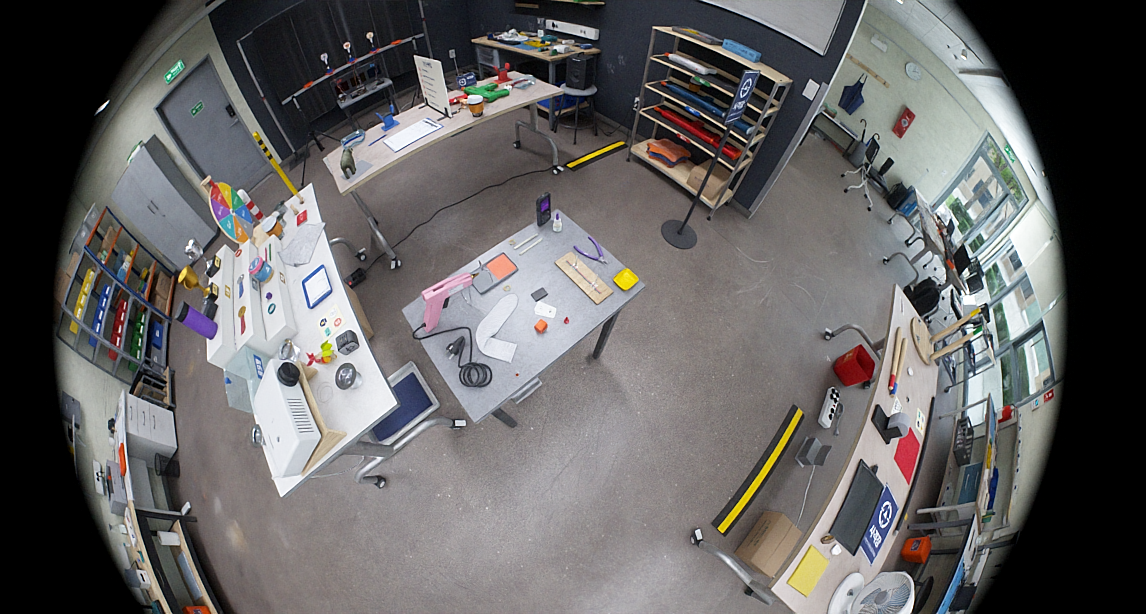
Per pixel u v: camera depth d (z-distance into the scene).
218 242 2.063
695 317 1.709
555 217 1.042
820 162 2.798
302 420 0.589
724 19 1.120
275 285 0.849
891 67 1.397
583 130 2.565
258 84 1.549
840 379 1.515
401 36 2.301
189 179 1.471
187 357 1.431
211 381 1.377
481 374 0.793
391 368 1.535
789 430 1.380
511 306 0.878
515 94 1.564
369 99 2.872
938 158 1.547
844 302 1.803
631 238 1.957
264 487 1.131
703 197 1.989
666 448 1.386
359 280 1.759
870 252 2.107
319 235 1.042
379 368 0.810
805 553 0.554
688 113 1.877
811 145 3.007
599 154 2.350
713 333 1.665
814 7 0.615
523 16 2.225
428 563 1.097
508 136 2.502
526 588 1.073
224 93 1.267
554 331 0.851
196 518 0.823
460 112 1.463
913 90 1.302
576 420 1.449
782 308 1.755
